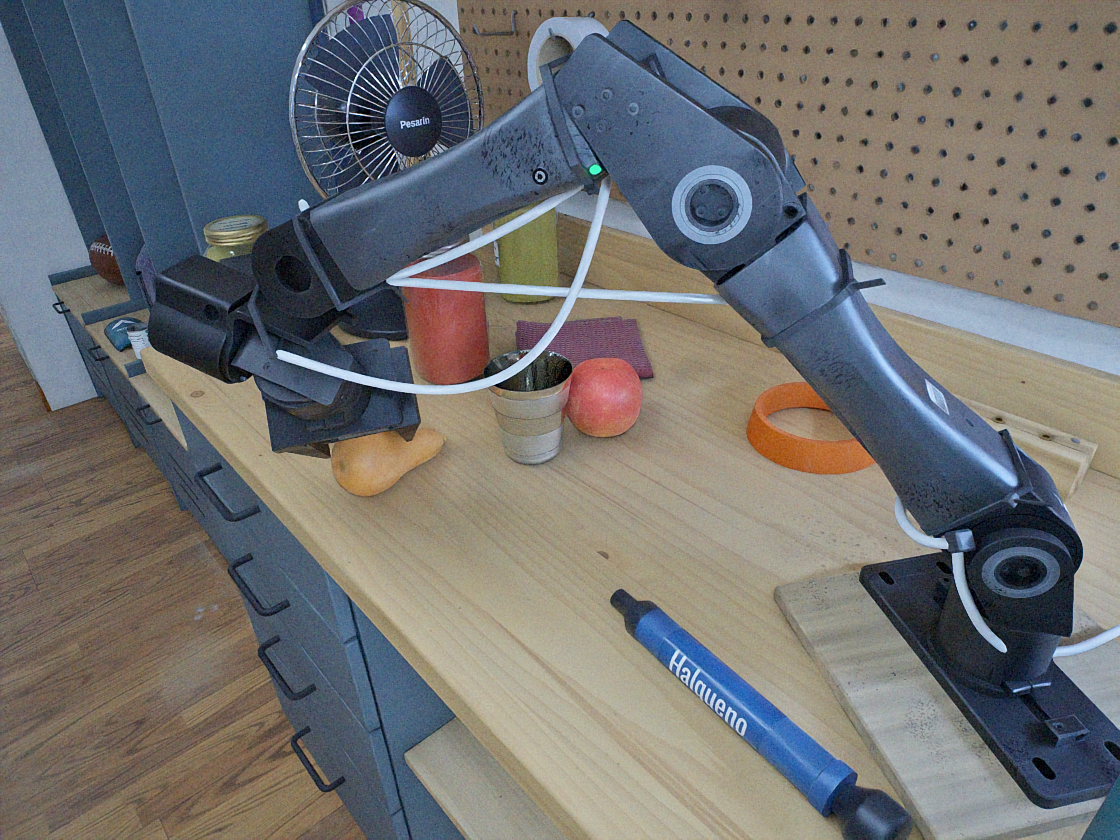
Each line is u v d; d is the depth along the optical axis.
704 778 0.453
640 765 0.462
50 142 2.355
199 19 1.321
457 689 0.517
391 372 0.604
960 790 0.424
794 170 0.394
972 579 0.418
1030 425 0.680
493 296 1.110
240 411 0.853
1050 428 0.674
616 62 0.330
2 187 2.338
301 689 1.142
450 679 0.524
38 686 1.632
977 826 0.406
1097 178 0.605
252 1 1.365
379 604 0.588
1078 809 0.412
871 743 0.457
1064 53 0.587
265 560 0.965
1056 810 0.412
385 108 0.859
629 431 0.783
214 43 1.350
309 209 0.440
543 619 0.566
